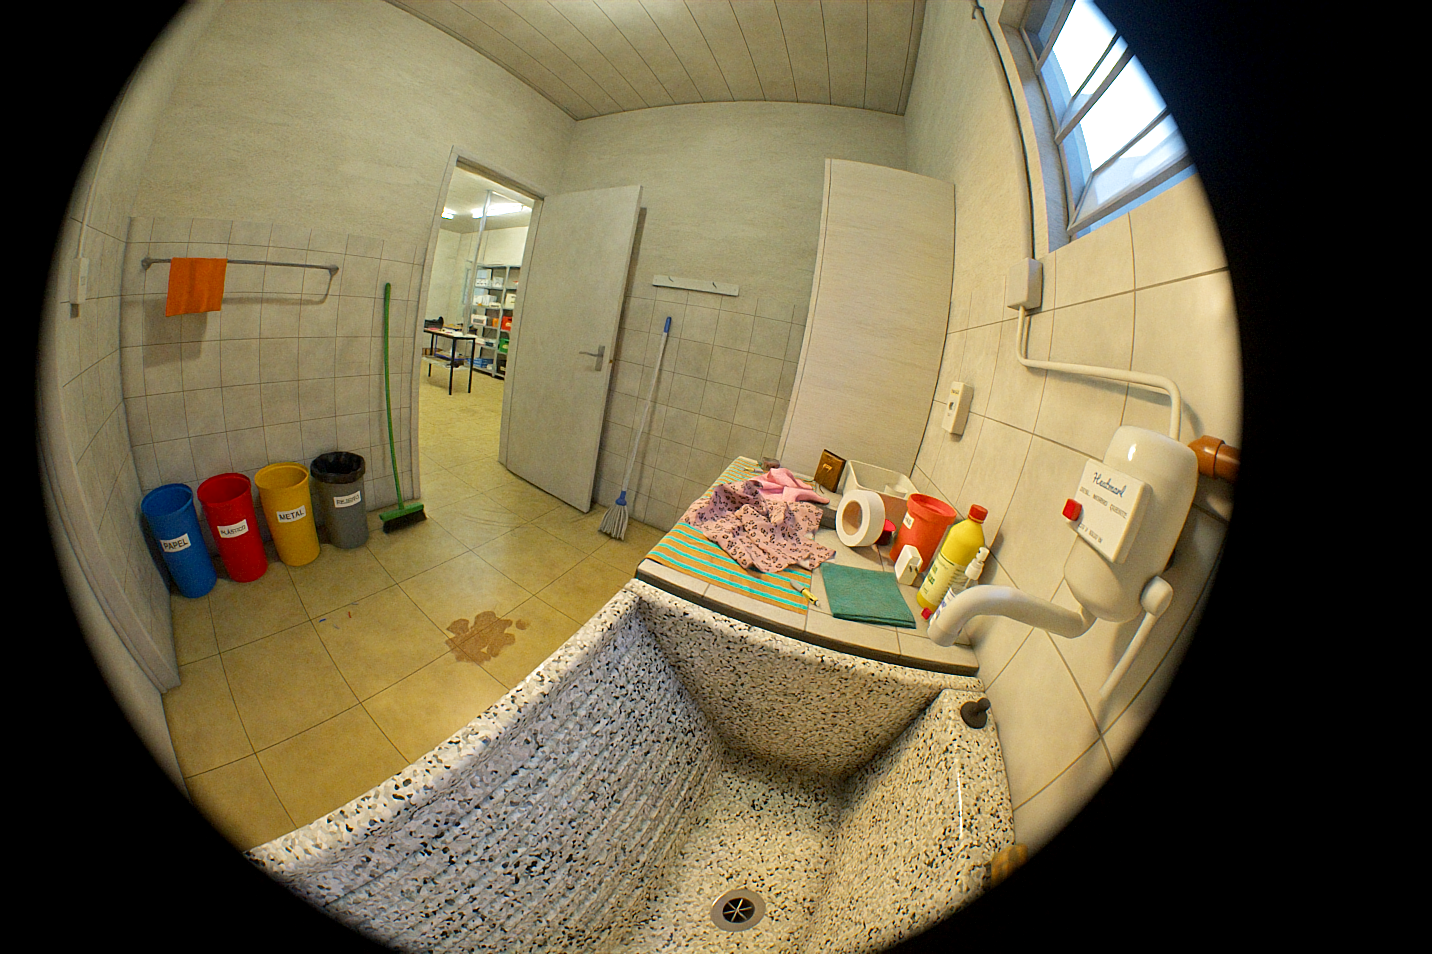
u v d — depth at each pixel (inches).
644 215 80.68
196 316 25.36
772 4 32.28
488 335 256.75
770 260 68.67
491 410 160.22
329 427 53.36
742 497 26.81
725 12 37.18
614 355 88.18
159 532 16.18
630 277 84.11
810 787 11.41
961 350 26.18
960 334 26.78
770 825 9.19
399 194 53.58
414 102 46.64
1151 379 3.29
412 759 20.72
